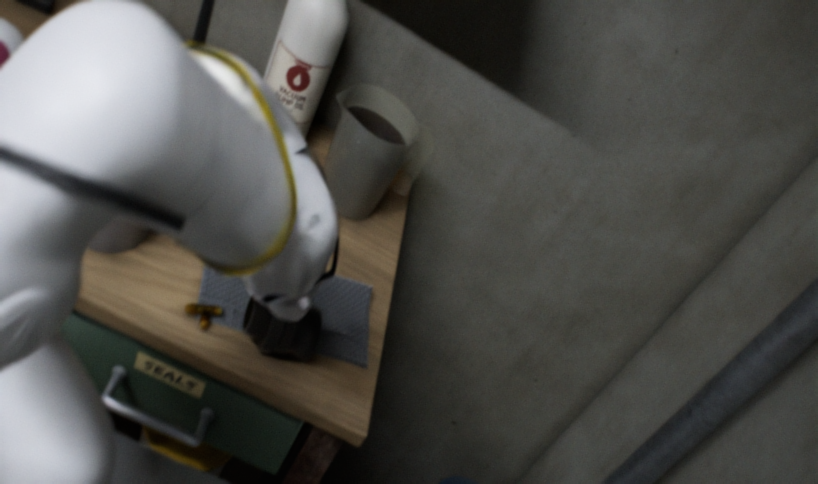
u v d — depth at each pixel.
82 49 0.260
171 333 0.691
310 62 0.879
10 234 0.257
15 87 0.257
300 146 0.507
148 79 0.268
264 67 1.025
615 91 0.973
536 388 1.329
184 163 0.297
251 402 0.751
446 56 0.978
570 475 1.298
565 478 1.311
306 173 0.487
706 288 1.115
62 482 0.417
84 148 0.258
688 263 1.120
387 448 1.494
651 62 0.943
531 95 0.994
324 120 1.062
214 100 0.314
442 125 1.040
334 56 0.899
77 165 0.259
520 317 1.234
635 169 1.038
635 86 0.965
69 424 0.424
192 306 0.709
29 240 0.263
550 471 1.375
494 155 1.057
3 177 0.253
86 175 0.262
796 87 0.934
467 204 1.114
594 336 1.235
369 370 0.789
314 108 0.943
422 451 1.484
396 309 1.263
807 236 0.942
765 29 0.897
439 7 0.940
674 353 1.132
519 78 0.982
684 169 1.027
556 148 1.036
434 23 0.953
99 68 0.260
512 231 1.131
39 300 0.277
